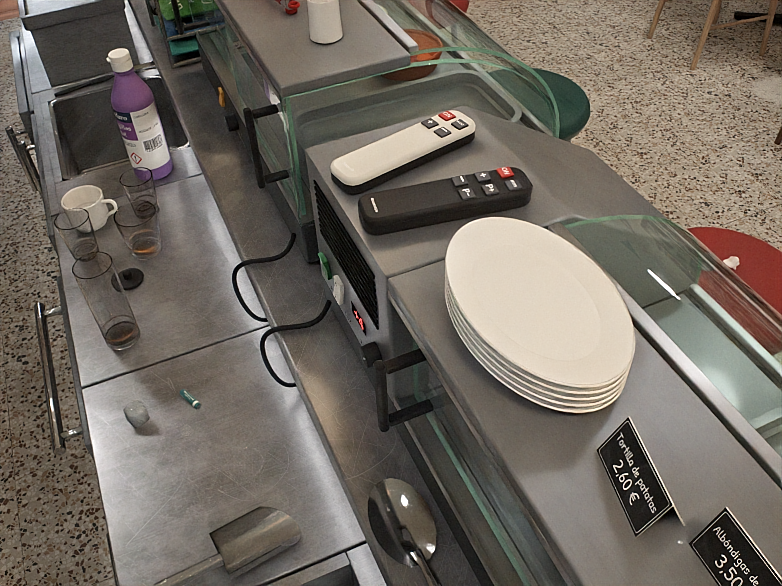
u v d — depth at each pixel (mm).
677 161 2997
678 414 558
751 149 3044
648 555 481
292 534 965
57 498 1996
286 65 876
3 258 2703
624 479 508
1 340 2414
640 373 587
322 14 883
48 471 2057
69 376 2299
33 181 1989
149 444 1074
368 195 725
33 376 2302
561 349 558
